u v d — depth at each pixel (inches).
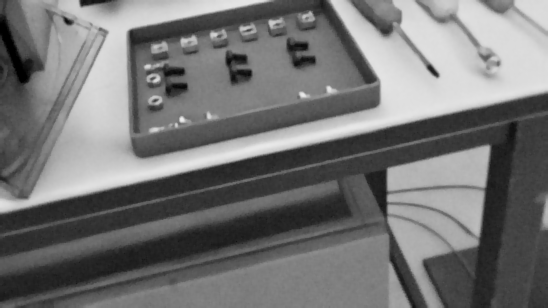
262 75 19.62
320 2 22.32
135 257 23.36
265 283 23.17
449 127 17.77
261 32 21.72
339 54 20.03
